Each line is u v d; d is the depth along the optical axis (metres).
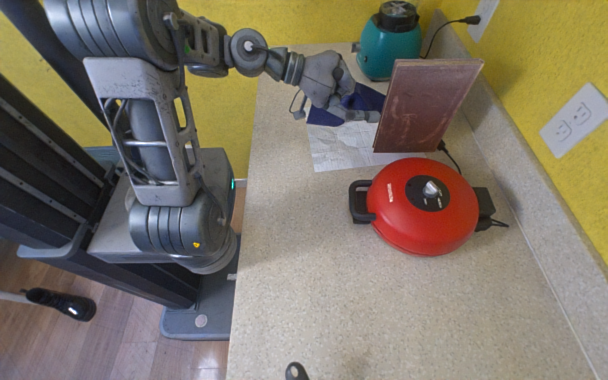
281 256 0.543
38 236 0.497
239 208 1.654
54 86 1.088
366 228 0.571
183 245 0.375
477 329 0.463
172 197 0.353
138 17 0.242
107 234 0.591
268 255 0.545
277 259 0.540
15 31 0.907
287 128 0.741
